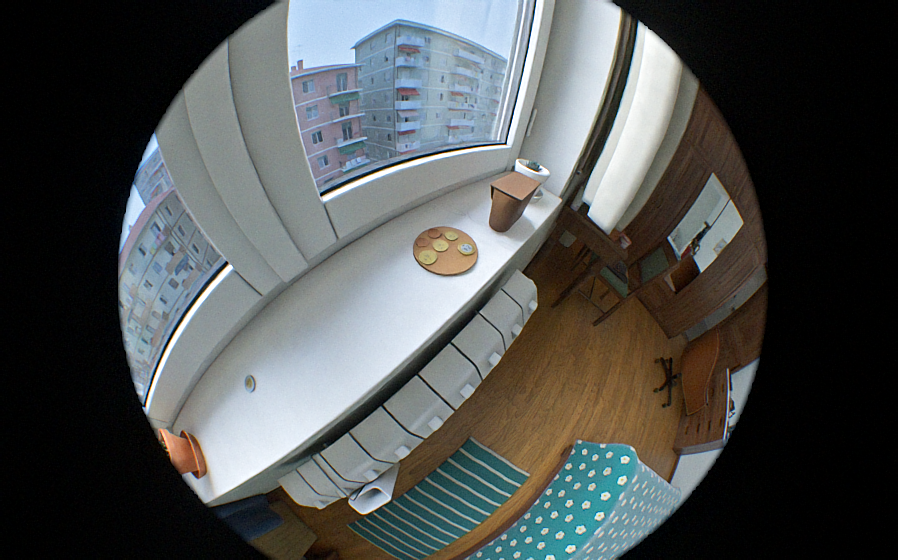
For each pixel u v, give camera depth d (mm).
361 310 198
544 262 1545
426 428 242
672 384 709
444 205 324
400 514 431
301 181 123
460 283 230
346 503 414
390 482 203
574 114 238
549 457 663
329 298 201
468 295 221
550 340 1129
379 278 224
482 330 323
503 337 331
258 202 93
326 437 216
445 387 264
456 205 327
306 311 187
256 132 57
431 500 517
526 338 1132
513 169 473
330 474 147
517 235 295
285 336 165
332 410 132
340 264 231
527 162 347
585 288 1424
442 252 250
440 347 439
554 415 830
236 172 60
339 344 173
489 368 324
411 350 179
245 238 103
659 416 596
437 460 684
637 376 912
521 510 406
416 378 267
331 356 164
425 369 276
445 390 262
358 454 182
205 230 59
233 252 97
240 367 125
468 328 322
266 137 68
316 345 167
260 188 87
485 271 244
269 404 115
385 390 291
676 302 912
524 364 1031
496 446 739
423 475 621
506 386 951
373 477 171
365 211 212
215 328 97
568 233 1601
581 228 770
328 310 193
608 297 1393
